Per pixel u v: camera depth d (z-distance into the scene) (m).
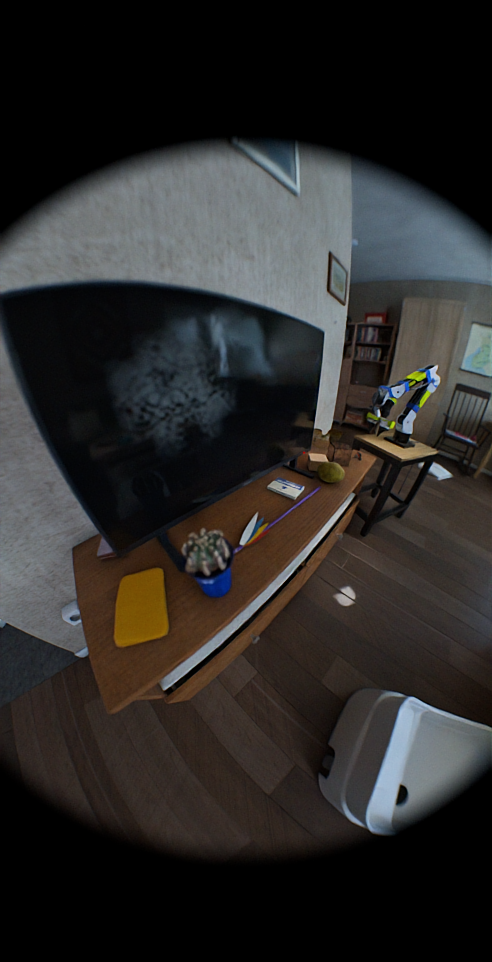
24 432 0.241
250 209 0.247
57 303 0.106
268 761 0.324
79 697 0.417
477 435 1.681
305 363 0.443
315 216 0.342
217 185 0.169
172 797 0.225
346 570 0.880
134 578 0.329
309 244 0.412
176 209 0.179
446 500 1.292
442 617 0.593
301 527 0.449
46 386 0.142
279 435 0.507
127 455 0.255
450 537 0.961
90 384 0.177
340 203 0.337
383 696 0.345
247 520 0.477
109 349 0.171
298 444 0.605
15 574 0.300
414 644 0.542
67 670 0.483
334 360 0.904
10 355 0.100
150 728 0.387
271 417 0.450
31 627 0.357
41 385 0.137
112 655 0.223
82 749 0.280
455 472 1.737
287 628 0.684
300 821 0.170
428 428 1.983
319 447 0.842
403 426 0.788
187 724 0.412
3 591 0.281
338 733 0.348
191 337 0.233
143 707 0.439
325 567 0.907
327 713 0.422
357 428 3.037
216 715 0.441
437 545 0.927
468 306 1.026
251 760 0.329
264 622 0.559
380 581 0.804
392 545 0.975
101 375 0.181
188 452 0.332
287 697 0.480
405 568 0.840
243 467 0.461
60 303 0.108
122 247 0.184
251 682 0.528
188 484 0.365
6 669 0.396
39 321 0.104
